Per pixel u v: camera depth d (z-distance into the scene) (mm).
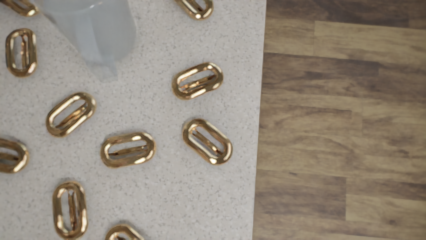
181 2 537
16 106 518
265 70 1503
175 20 550
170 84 528
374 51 1526
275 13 1559
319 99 1478
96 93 524
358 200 1393
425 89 1492
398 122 1461
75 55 536
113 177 498
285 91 1484
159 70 532
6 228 482
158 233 483
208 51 540
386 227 1373
